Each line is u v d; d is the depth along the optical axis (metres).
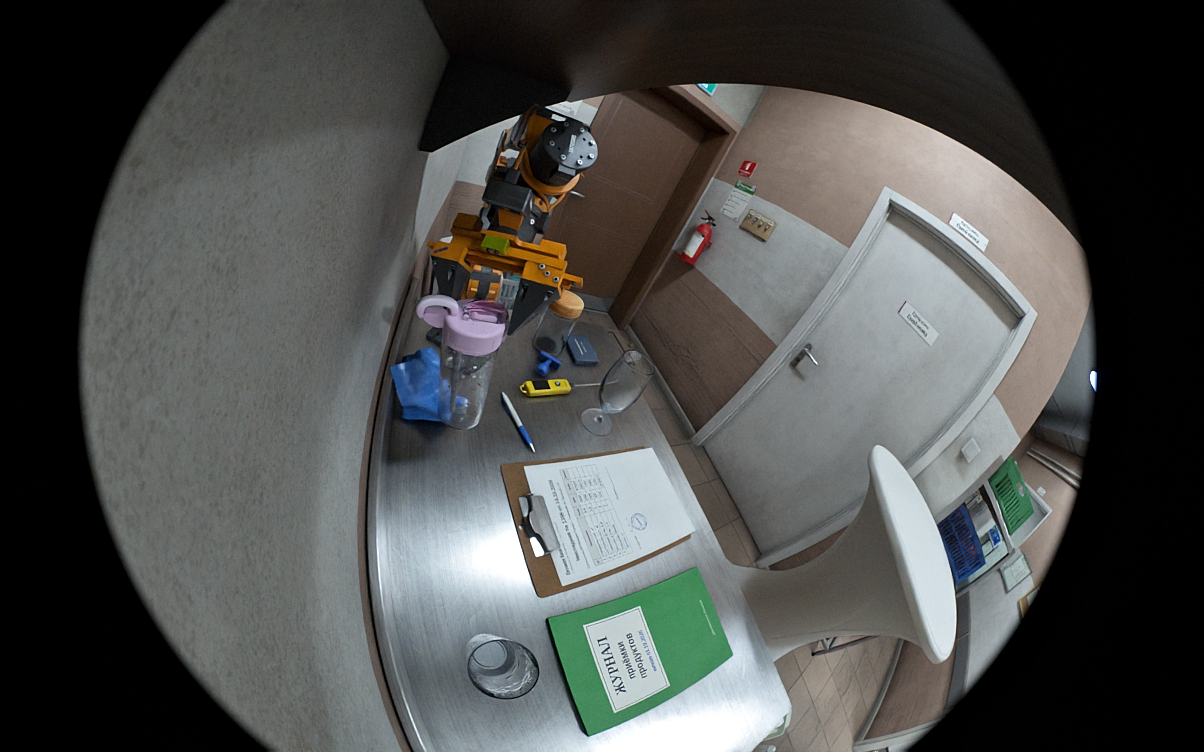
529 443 0.498
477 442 0.464
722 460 1.833
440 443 0.430
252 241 0.058
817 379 1.315
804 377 1.390
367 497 0.277
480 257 0.310
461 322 0.285
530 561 0.344
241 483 0.053
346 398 0.224
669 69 0.139
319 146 0.083
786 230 1.437
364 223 0.204
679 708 0.194
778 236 1.492
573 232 2.266
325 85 0.057
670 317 2.353
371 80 0.096
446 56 0.212
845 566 0.505
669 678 0.235
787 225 1.428
